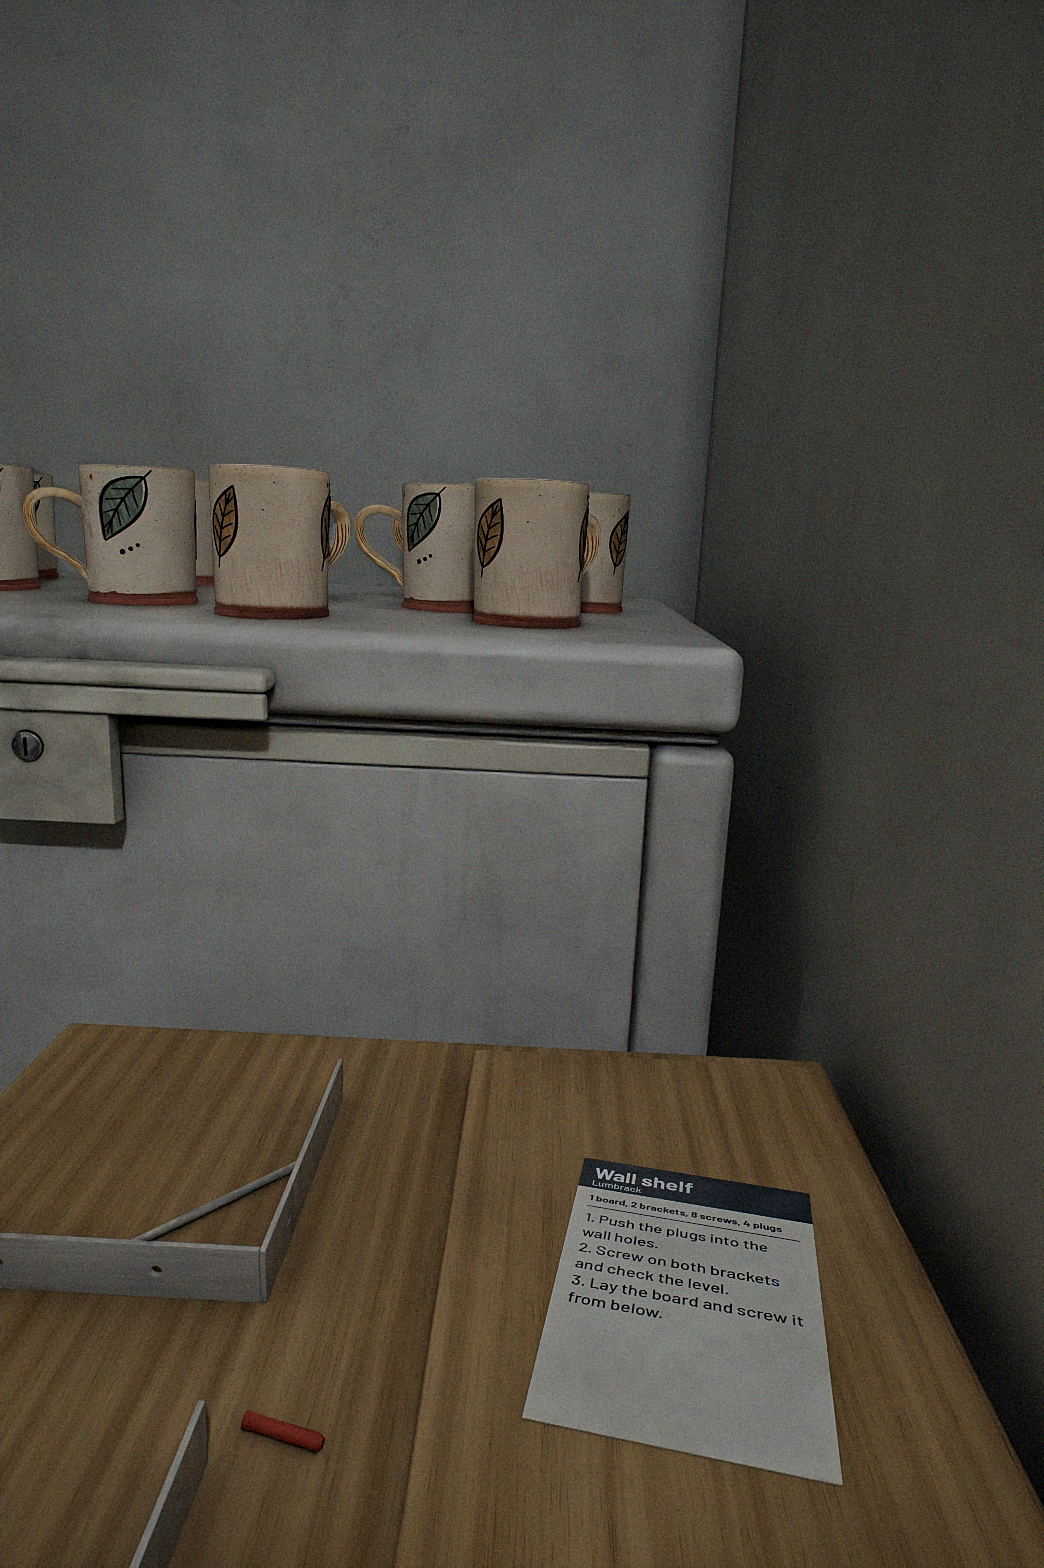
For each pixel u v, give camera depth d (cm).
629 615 89.9
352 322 124.6
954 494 47.9
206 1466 33.2
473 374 125.7
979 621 44.4
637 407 126.2
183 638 66.1
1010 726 40.9
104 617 67.8
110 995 72.9
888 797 55.0
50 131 120.3
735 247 114.1
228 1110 53.2
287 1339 38.5
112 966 72.3
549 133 119.0
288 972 72.1
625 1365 35.7
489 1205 43.9
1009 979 40.0
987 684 43.3
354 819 69.2
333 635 66.3
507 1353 36.1
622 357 124.8
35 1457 33.2
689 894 69.9
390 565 87.9
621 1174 46.4
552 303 123.5
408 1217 45.6
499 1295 38.8
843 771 63.4
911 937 50.6
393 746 67.9
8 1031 73.8
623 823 68.8
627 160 119.5
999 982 40.8
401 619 76.1
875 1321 38.3
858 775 60.4
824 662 69.0
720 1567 28.9
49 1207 45.2
